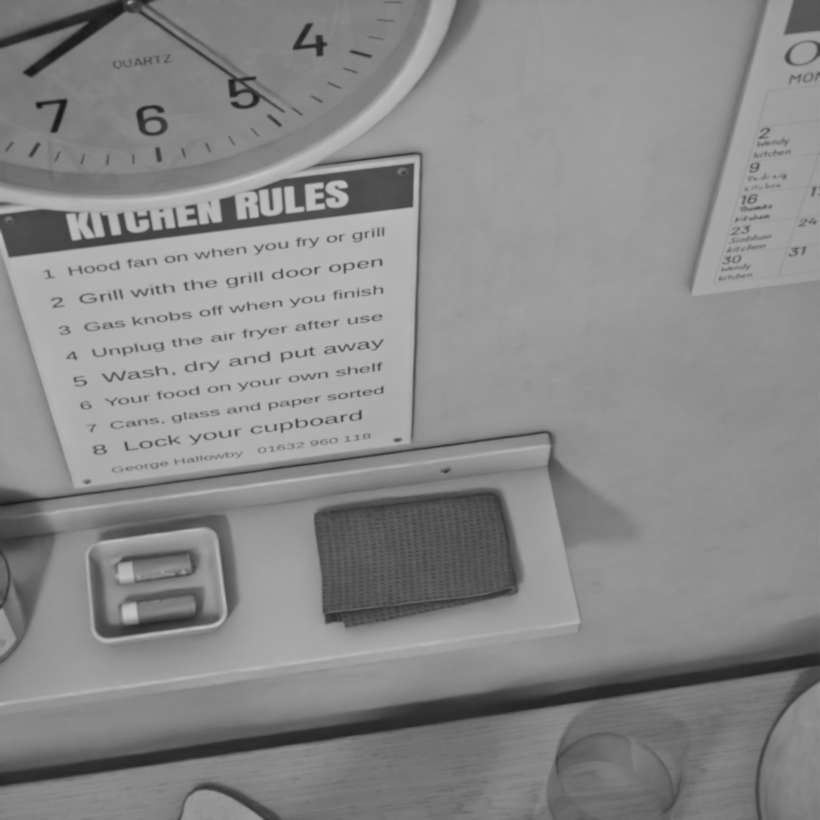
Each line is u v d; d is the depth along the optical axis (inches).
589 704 63.71
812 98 36.99
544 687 64.85
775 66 35.90
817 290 44.10
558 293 42.38
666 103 36.81
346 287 40.37
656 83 36.20
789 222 40.84
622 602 59.17
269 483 47.24
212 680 46.21
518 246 40.44
